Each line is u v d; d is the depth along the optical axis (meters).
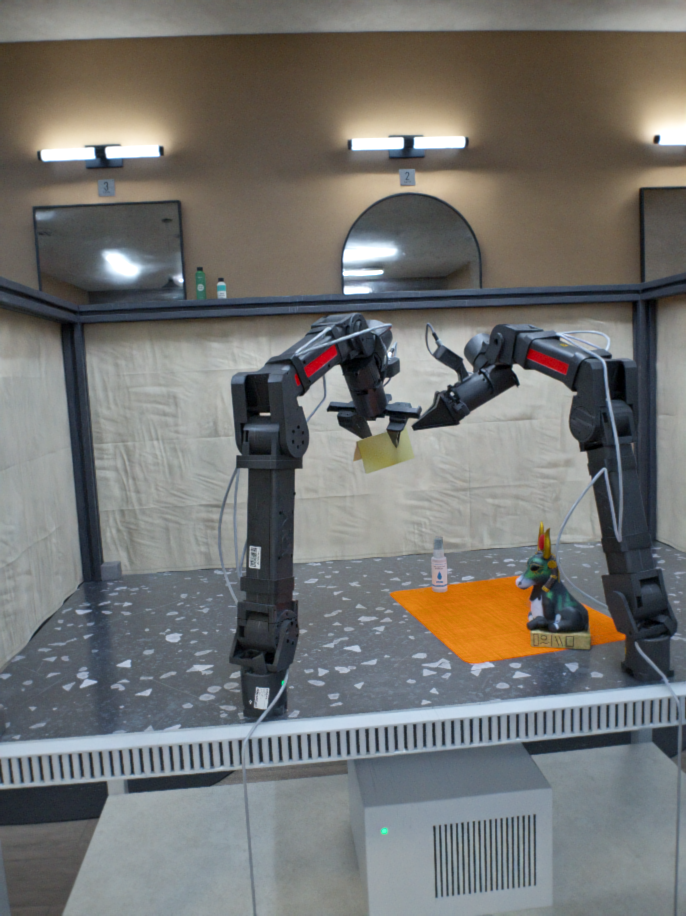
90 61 3.541
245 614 0.993
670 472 1.749
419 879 1.276
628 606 1.028
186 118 3.604
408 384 1.765
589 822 1.548
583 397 1.066
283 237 3.700
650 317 1.757
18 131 3.552
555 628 1.156
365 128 3.671
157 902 1.367
